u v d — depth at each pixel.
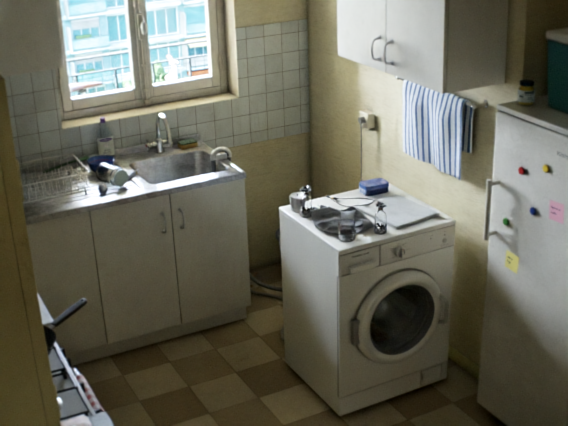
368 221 3.816
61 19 4.464
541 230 3.333
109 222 4.182
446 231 3.863
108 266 4.255
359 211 3.936
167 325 4.523
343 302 3.725
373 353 3.840
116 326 4.384
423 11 3.461
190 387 4.220
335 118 4.931
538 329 3.463
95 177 4.434
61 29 4.481
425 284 3.850
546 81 3.567
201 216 4.406
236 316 4.792
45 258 4.087
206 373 4.329
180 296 4.502
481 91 3.751
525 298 3.499
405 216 3.886
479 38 3.463
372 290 3.763
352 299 3.743
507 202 3.482
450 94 3.843
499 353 3.727
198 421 3.965
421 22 3.489
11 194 1.202
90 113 4.711
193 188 4.310
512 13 3.470
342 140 4.913
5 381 1.290
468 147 3.861
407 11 3.557
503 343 3.688
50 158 4.543
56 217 4.025
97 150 4.651
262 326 4.736
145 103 4.796
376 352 3.850
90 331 4.324
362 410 4.004
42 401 1.331
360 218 3.883
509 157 3.415
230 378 4.283
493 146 3.756
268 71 4.973
